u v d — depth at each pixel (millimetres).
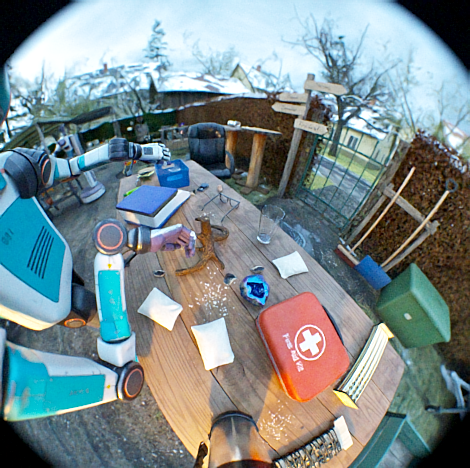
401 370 185
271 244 557
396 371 191
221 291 414
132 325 308
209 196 763
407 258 1072
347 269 1396
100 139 3821
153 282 408
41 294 94
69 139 1094
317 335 264
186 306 372
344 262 1465
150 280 411
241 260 496
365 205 1303
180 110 4667
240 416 170
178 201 634
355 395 169
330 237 1749
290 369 214
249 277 406
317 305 318
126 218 542
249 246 542
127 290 375
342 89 745
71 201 2018
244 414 178
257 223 636
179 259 477
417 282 652
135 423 368
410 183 775
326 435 116
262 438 143
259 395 225
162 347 286
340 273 1355
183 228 341
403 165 767
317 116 1266
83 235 1416
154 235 276
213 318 358
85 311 218
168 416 167
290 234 1710
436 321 392
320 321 288
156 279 417
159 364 255
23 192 77
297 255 487
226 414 175
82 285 262
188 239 383
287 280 454
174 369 254
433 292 554
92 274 1084
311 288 435
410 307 651
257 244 552
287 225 1818
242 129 1601
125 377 154
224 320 349
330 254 1537
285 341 257
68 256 204
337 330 282
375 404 142
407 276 813
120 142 311
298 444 118
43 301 94
